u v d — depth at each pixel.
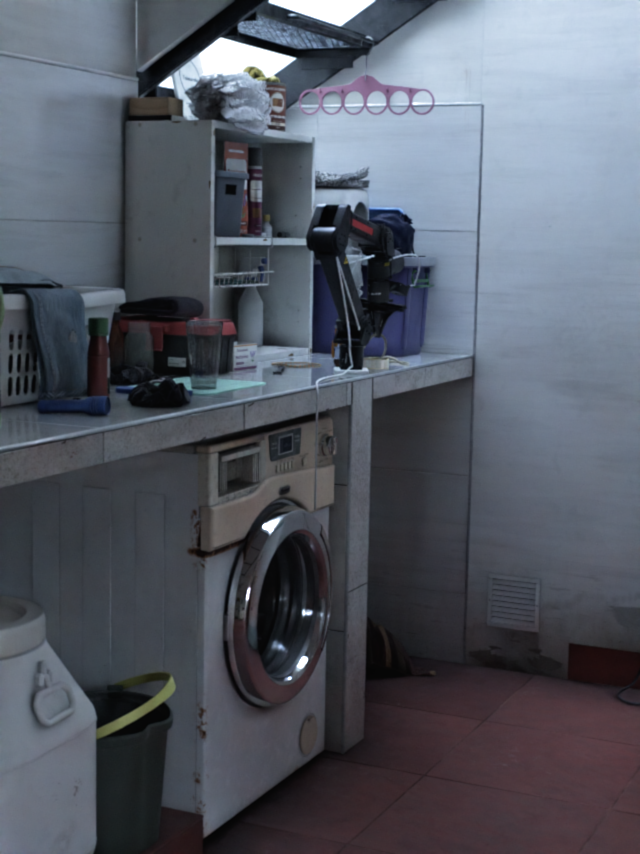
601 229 4.090
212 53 5.484
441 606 4.421
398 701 4.044
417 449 4.397
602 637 4.220
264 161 4.174
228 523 3.018
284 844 3.081
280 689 3.213
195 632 3.004
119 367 3.226
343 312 3.611
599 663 4.233
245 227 3.904
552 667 4.291
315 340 4.233
